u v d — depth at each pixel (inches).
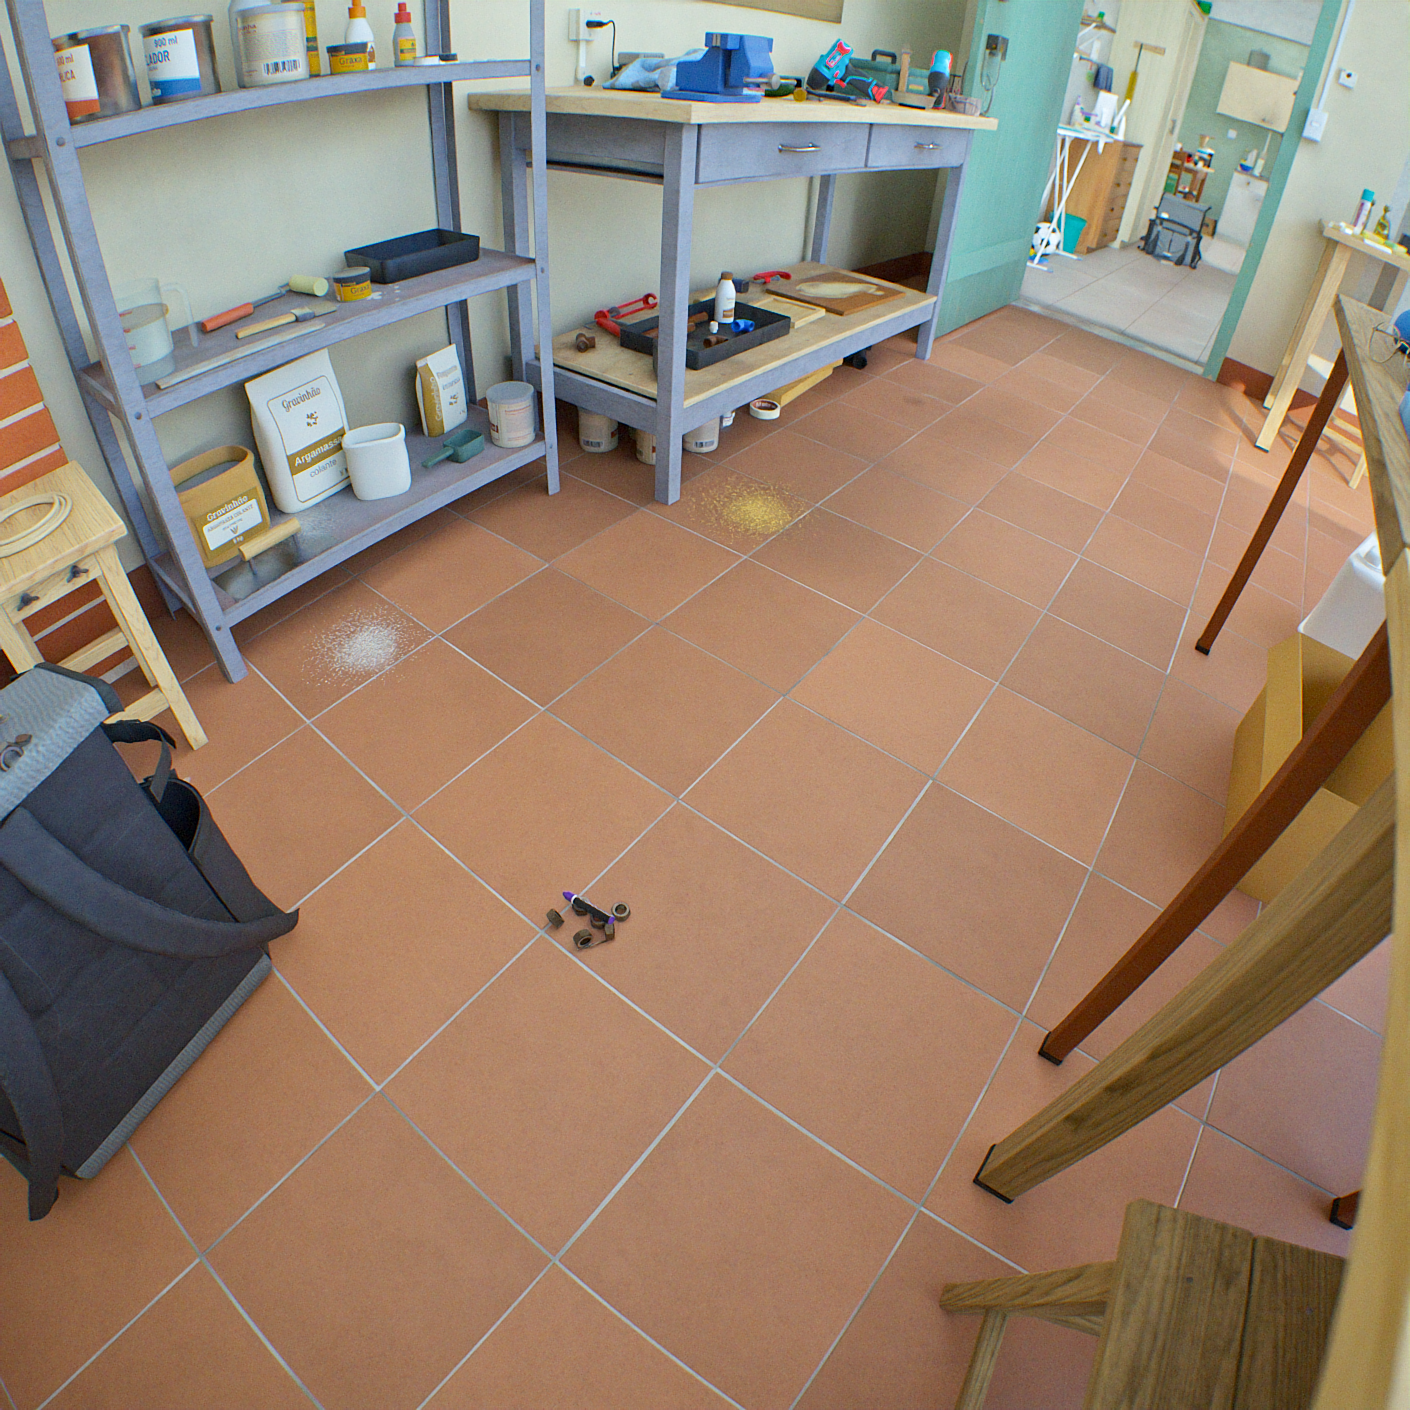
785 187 97.24
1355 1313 5.02
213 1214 27.64
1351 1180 31.31
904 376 100.95
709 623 59.84
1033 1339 27.13
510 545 65.48
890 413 91.18
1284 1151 32.83
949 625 62.11
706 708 53.43
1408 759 10.42
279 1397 22.78
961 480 80.32
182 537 43.11
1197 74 263.84
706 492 73.81
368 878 41.66
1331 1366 4.83
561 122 54.42
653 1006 38.13
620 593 61.69
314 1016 35.50
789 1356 26.70
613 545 66.40
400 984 37.42
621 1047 36.40
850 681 56.43
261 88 32.99
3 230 33.09
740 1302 28.28
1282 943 15.86
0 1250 23.71
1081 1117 24.54
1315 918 14.96
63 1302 23.06
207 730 48.06
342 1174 30.19
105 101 27.74
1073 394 104.26
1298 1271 15.06
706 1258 29.57
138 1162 28.47
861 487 77.04
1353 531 85.61
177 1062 30.69
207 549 50.58
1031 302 140.48
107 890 22.84
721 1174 32.34
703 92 47.94
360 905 40.38
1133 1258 15.75
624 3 61.36
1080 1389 25.40
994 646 60.70
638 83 54.02
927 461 82.71
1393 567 14.89
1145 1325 14.52
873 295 94.40
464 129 57.01
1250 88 246.64
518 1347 26.03
